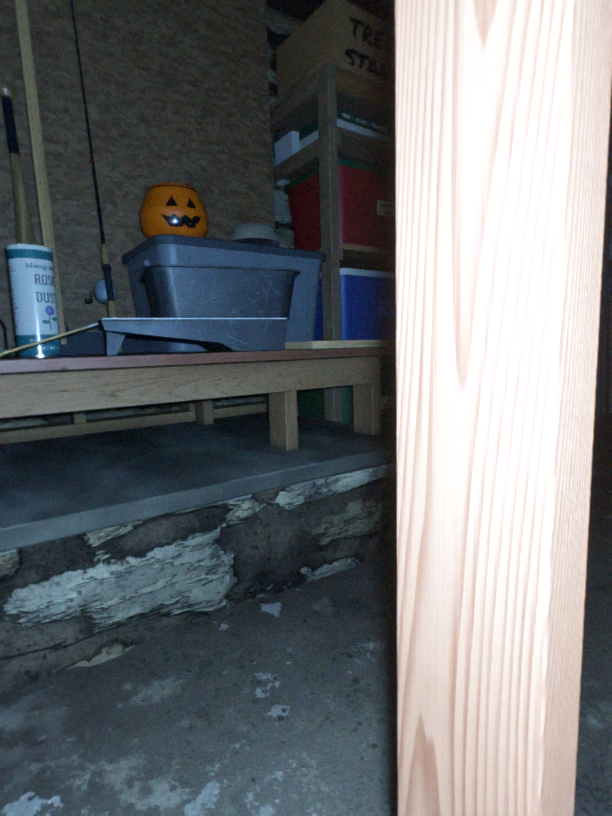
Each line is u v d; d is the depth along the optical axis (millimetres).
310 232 1927
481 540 223
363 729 688
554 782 219
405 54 232
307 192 1897
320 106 1647
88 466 1134
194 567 937
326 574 1148
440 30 215
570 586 211
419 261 237
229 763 638
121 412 1828
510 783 223
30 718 727
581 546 214
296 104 1760
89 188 1511
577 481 206
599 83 186
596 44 182
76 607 814
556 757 218
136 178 1591
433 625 253
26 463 1184
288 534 1091
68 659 833
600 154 192
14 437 1462
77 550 825
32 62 1323
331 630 929
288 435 1239
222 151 1759
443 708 253
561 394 191
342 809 571
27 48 1318
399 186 243
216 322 987
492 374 210
